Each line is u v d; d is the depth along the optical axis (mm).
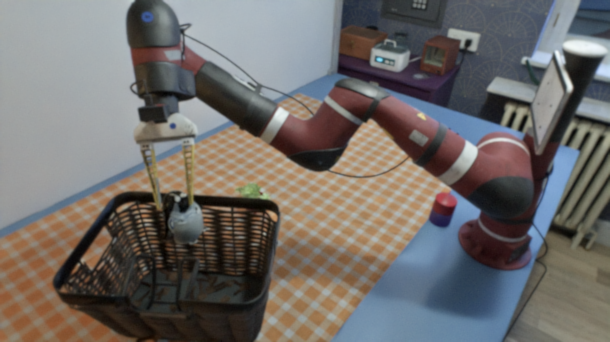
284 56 1870
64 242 1128
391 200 1338
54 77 1112
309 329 934
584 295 2046
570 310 1967
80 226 1182
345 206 1303
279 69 1879
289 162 1500
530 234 1230
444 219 1218
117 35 1205
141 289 991
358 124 856
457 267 1109
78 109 1200
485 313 991
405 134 826
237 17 1549
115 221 917
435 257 1136
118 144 1354
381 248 1155
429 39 2143
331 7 2013
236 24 1559
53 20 1056
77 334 903
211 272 1031
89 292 810
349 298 1009
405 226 1236
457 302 1014
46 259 1076
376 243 1171
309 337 918
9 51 1006
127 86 1296
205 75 828
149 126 695
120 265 919
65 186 1264
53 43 1077
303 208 1287
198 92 839
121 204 936
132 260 740
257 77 1778
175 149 1543
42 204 1229
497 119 2361
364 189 1381
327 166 884
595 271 2180
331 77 2199
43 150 1167
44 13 1033
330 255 1125
